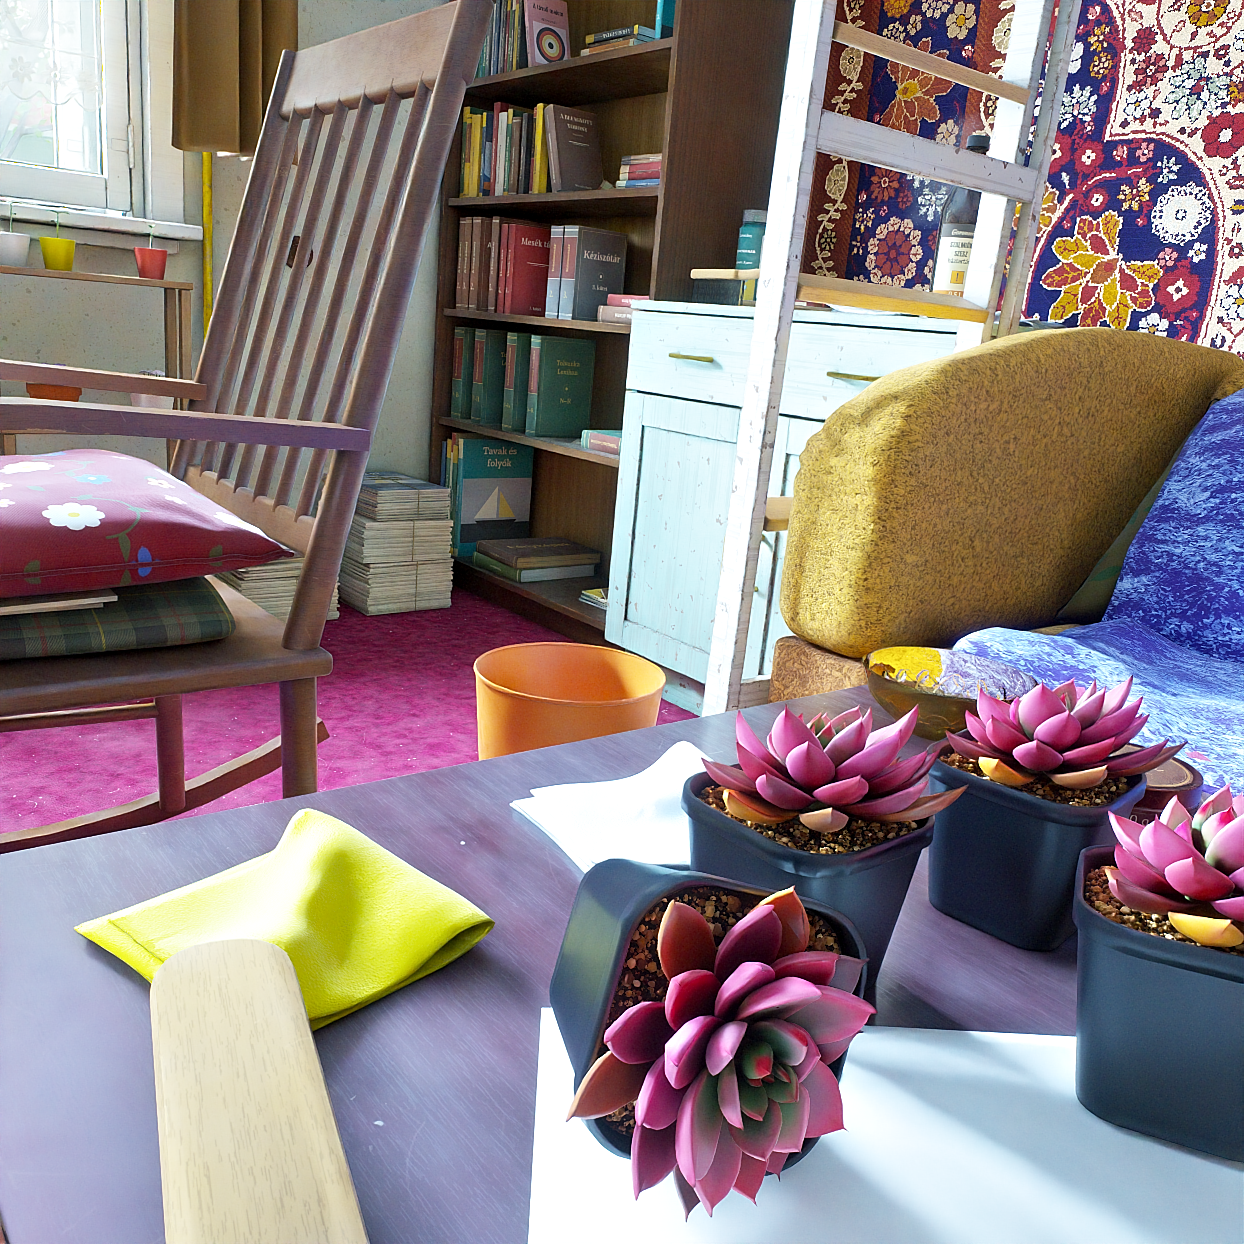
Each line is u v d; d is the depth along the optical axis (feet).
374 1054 1.353
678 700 7.535
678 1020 1.075
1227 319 5.649
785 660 4.359
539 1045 1.398
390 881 1.635
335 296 3.874
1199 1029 1.252
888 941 1.572
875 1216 1.170
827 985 1.130
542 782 2.190
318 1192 0.970
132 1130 1.197
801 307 7.012
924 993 1.589
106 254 8.227
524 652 5.175
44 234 7.899
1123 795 1.682
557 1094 1.310
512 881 1.797
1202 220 5.699
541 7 8.776
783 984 1.040
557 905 1.736
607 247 8.600
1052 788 1.743
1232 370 5.177
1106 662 3.500
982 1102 1.365
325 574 3.612
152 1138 1.189
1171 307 5.867
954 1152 1.275
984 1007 1.568
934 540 4.055
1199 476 4.334
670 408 7.060
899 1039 1.474
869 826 1.543
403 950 1.522
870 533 3.960
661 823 2.002
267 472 4.090
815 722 1.553
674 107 7.271
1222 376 5.118
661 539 7.277
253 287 4.487
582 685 5.274
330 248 4.017
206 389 4.649
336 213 4.002
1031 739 1.752
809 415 6.159
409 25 3.782
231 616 3.635
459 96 3.507
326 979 1.436
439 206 9.742
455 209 9.680
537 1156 1.211
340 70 4.156
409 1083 1.309
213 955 1.289
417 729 6.702
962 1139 1.297
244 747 6.206
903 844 1.472
